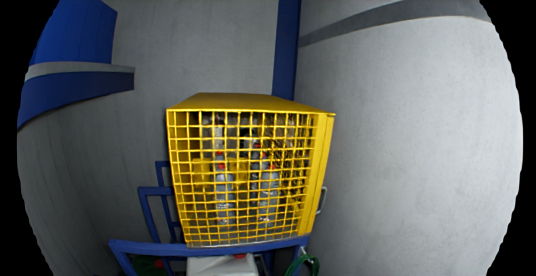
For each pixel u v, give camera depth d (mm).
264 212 510
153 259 1003
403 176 372
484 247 122
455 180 238
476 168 191
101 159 839
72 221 686
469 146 210
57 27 187
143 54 761
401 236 354
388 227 400
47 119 518
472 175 199
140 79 796
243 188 749
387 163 423
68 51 311
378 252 418
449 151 256
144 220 1028
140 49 747
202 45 836
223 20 820
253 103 482
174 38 784
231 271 614
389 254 379
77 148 764
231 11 814
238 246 466
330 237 659
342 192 607
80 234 738
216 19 809
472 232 172
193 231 487
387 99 417
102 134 805
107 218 944
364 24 452
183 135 491
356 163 543
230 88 943
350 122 569
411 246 318
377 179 456
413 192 340
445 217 248
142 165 929
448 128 258
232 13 819
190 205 555
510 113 99
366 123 499
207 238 470
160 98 858
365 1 427
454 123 243
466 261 158
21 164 213
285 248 1139
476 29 135
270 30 898
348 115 577
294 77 985
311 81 810
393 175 402
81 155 785
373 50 442
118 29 666
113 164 872
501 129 131
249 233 510
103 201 906
